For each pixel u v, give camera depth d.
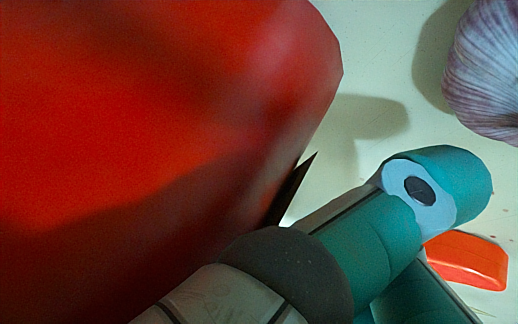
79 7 0.084
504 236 0.176
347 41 0.136
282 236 0.054
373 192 0.070
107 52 0.082
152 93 0.082
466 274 0.176
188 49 0.092
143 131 0.077
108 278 0.064
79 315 0.060
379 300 0.076
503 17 0.081
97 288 0.063
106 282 0.064
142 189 0.073
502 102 0.085
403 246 0.064
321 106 0.125
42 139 0.068
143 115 0.079
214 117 0.088
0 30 0.074
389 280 0.064
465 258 0.177
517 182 0.147
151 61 0.085
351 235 0.059
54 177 0.066
